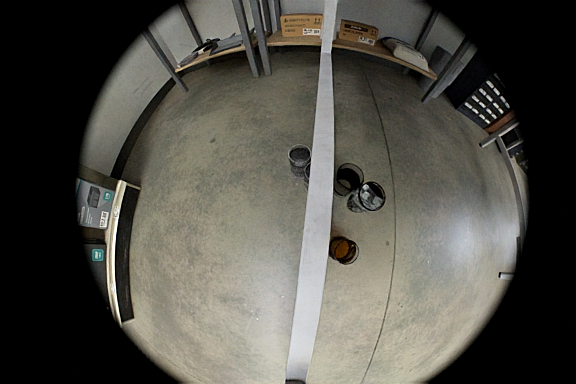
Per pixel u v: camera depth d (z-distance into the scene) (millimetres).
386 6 316
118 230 322
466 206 437
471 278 319
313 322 173
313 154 260
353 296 365
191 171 504
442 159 516
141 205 458
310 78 676
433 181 479
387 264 392
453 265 360
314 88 641
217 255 407
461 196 454
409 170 494
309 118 568
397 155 514
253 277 389
